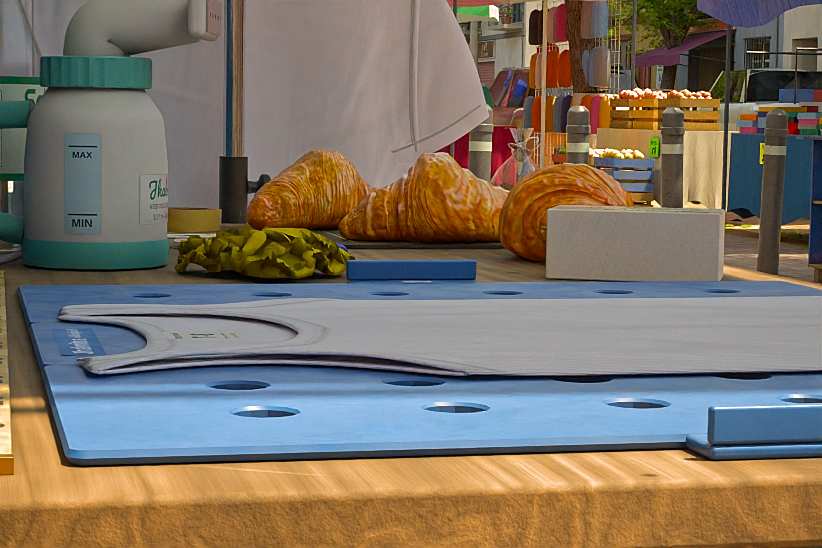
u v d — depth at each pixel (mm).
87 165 1168
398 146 1874
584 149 9864
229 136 1775
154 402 624
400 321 838
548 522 523
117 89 1185
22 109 1204
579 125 9847
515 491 520
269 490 507
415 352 728
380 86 1861
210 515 501
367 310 882
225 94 1775
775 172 10097
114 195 1174
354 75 1847
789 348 762
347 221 1454
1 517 488
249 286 1041
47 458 548
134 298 965
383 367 705
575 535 525
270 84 1839
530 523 522
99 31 1186
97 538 494
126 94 1187
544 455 565
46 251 1179
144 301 951
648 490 529
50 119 1175
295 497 506
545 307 911
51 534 491
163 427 575
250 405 621
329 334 784
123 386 659
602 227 1163
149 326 824
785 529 540
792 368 718
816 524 542
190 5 1167
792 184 12676
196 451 542
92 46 1187
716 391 670
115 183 1174
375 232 1444
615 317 870
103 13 1187
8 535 489
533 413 614
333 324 822
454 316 863
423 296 1001
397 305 906
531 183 1303
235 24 1765
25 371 727
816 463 559
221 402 626
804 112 12757
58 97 1181
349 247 1407
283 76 1841
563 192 1297
